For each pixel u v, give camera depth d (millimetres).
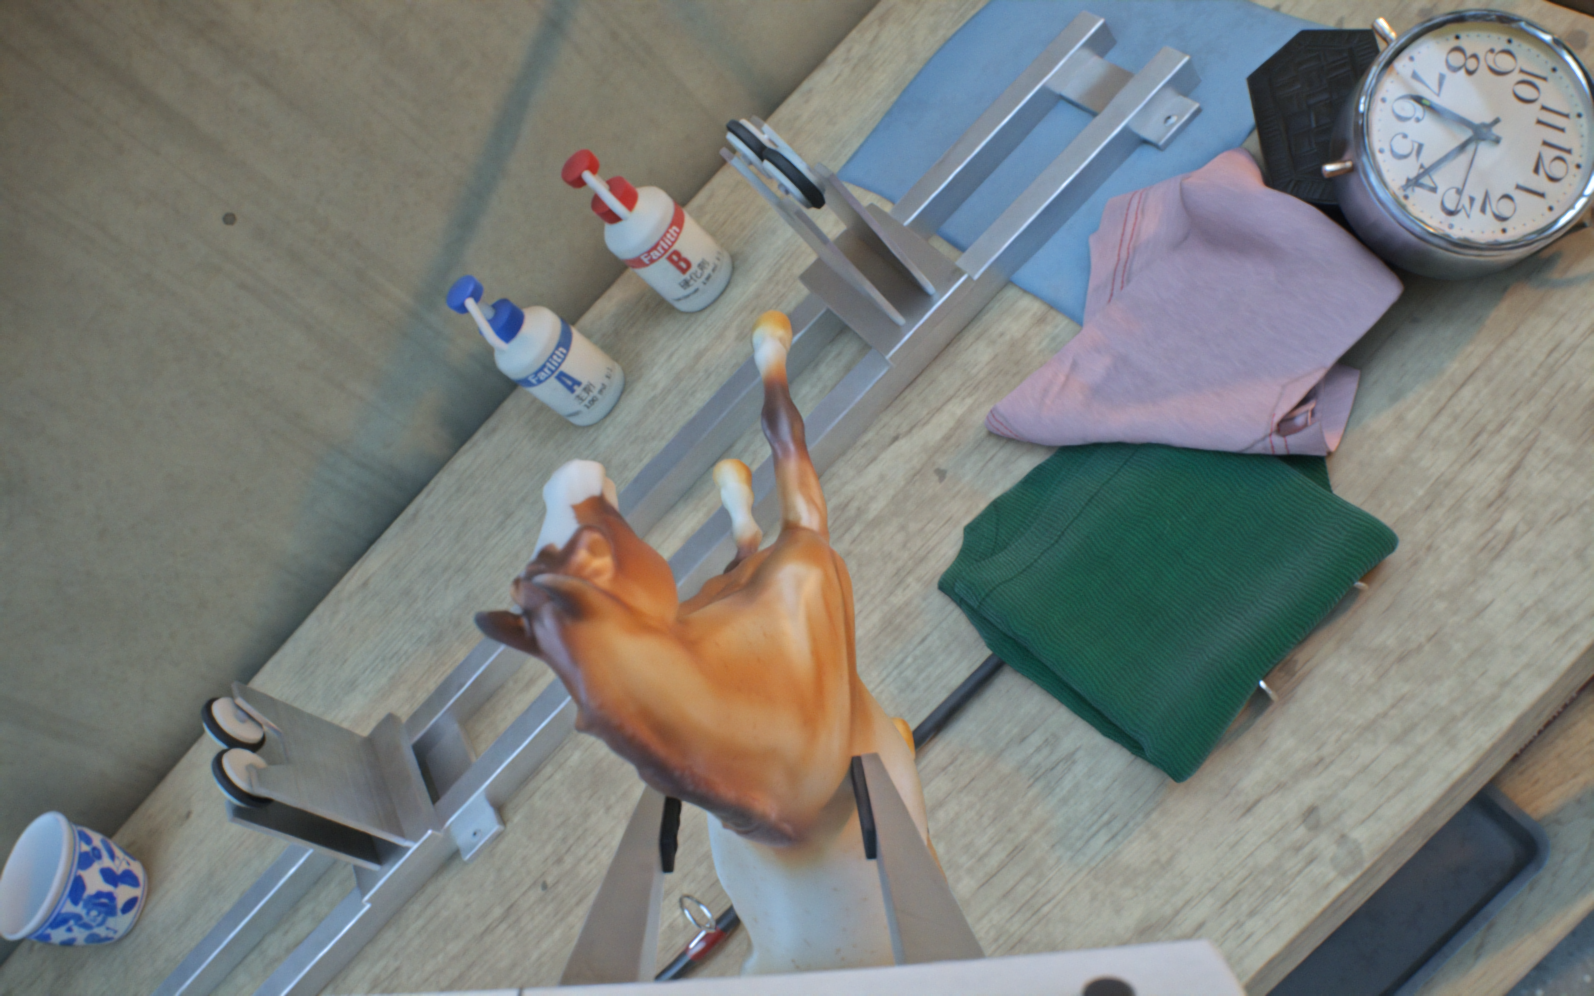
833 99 835
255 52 702
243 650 911
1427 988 922
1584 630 430
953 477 629
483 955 660
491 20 754
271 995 713
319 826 677
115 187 705
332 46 720
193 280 755
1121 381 572
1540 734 958
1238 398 521
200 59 690
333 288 799
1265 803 468
